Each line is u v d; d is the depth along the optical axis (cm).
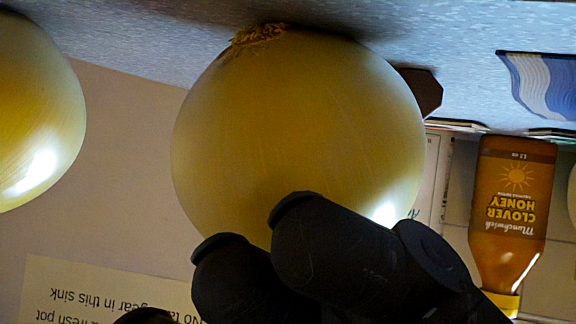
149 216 88.4
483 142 67.9
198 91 22.5
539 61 23.6
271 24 23.1
